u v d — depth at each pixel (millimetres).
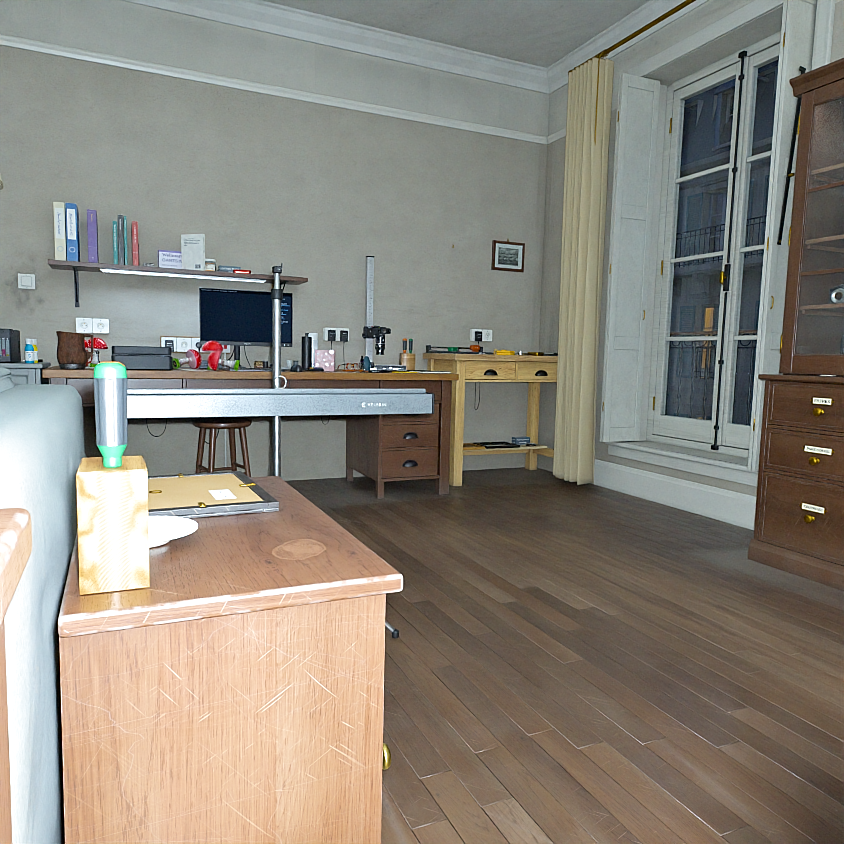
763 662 1911
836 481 2554
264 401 1887
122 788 620
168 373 3351
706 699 1695
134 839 630
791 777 1386
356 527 3277
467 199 4750
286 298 4038
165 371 3344
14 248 3666
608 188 4370
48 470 793
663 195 4232
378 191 4476
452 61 4545
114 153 3816
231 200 4100
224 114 4034
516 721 1570
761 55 3581
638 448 4119
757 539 2874
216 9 3920
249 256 4177
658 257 4281
